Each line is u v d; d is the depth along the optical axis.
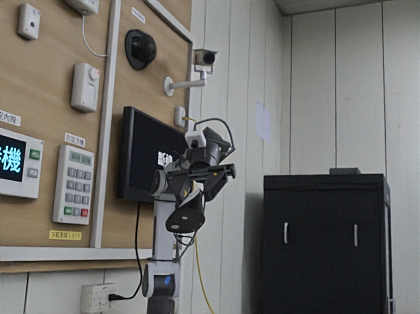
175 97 1.785
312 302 2.327
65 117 1.219
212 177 0.976
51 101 1.174
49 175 1.159
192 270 1.939
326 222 2.371
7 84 1.049
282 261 2.420
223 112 2.311
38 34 1.141
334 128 3.140
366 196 2.320
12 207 1.050
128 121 1.391
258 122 2.821
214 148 1.072
